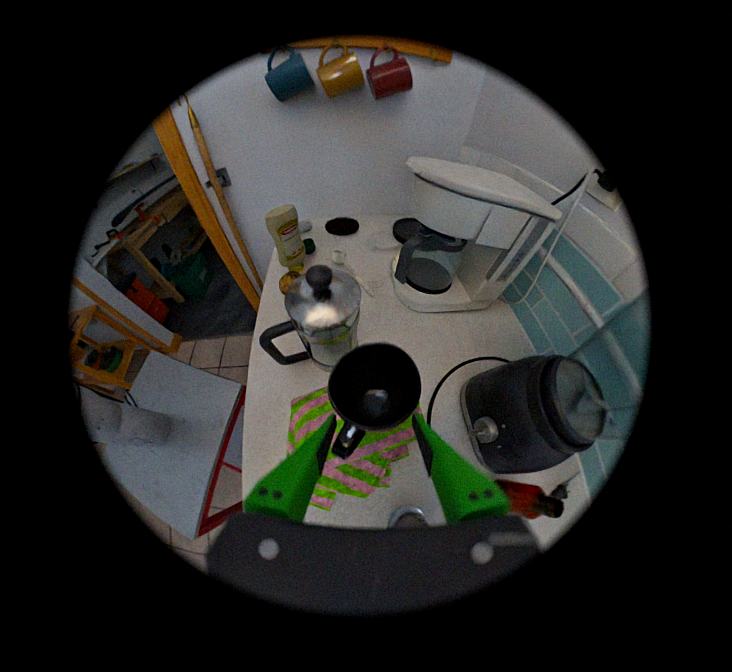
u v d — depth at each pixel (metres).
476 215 0.209
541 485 0.202
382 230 0.570
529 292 0.322
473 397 0.245
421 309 0.375
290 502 0.058
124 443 0.218
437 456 0.085
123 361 0.843
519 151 0.274
